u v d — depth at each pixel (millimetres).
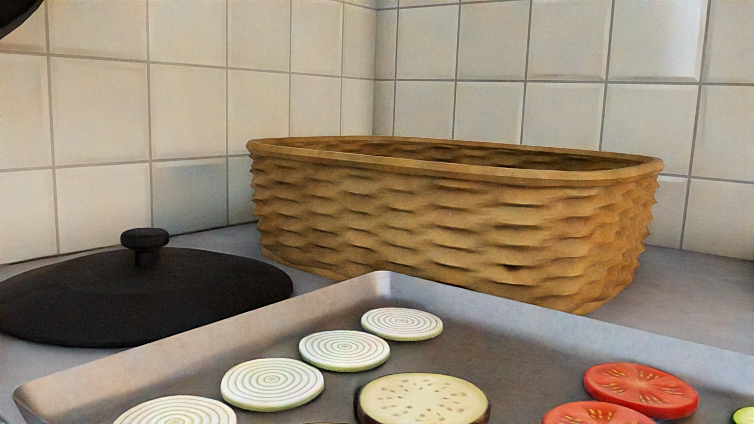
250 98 796
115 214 667
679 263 676
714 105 703
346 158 527
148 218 700
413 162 488
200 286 460
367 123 998
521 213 457
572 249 461
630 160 646
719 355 365
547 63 819
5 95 562
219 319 428
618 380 352
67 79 605
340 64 926
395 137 829
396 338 417
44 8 578
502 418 322
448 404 316
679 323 482
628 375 360
